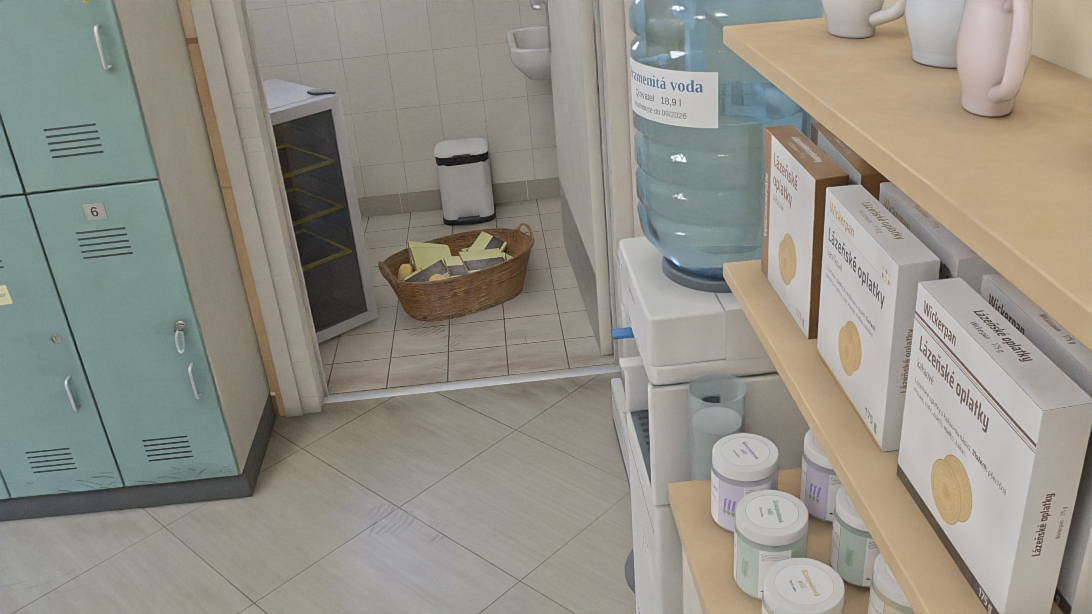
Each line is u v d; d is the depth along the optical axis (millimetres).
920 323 741
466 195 4288
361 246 3407
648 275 1493
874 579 1047
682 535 1286
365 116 4325
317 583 2317
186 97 2438
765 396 1442
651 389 1424
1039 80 803
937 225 831
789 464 1503
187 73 2464
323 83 4243
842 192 916
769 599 1024
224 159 2638
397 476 2684
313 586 2309
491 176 4500
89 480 2531
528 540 2401
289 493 2651
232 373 2595
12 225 2201
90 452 2492
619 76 2620
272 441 2890
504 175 4503
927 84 815
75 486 2536
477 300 3524
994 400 633
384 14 4132
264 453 2824
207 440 2504
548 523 2454
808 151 1031
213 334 2466
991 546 657
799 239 1030
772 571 1054
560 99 3473
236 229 2731
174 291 2308
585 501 2522
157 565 2417
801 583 1034
